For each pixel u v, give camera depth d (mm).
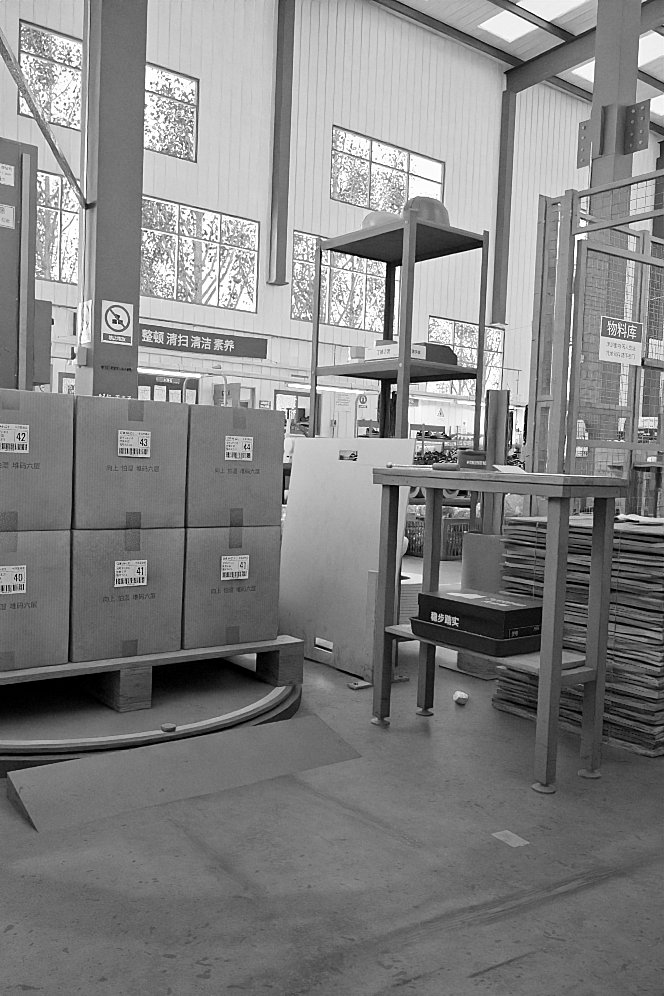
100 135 6132
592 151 9981
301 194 15853
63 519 2397
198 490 2655
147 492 2548
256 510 2787
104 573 2483
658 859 1829
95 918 1514
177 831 1874
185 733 2330
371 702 2929
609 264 9829
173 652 2627
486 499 3389
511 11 16477
